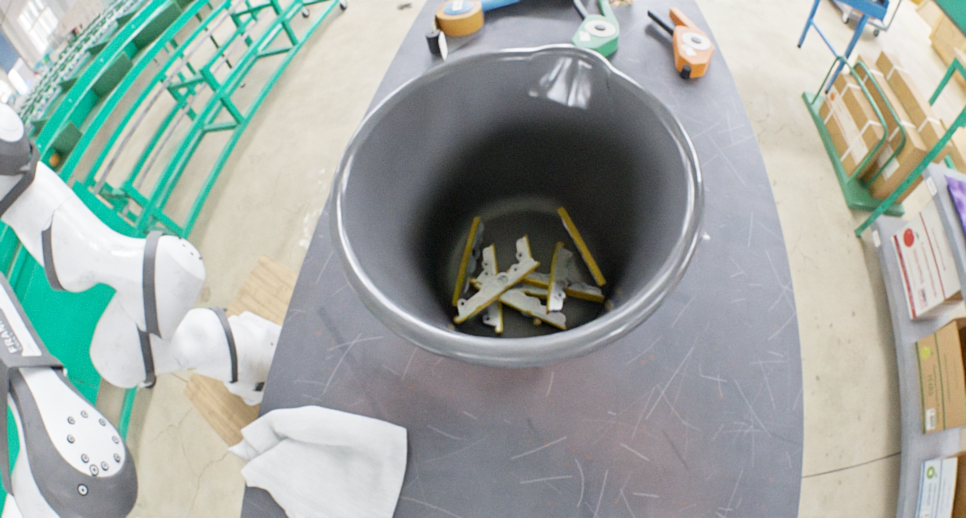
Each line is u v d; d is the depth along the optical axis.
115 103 1.354
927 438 0.672
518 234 0.569
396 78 0.804
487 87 0.443
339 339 0.524
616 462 0.403
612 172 0.457
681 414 0.419
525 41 0.818
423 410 0.464
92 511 0.104
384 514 0.391
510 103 0.462
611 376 0.458
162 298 0.381
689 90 0.691
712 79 0.704
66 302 0.886
